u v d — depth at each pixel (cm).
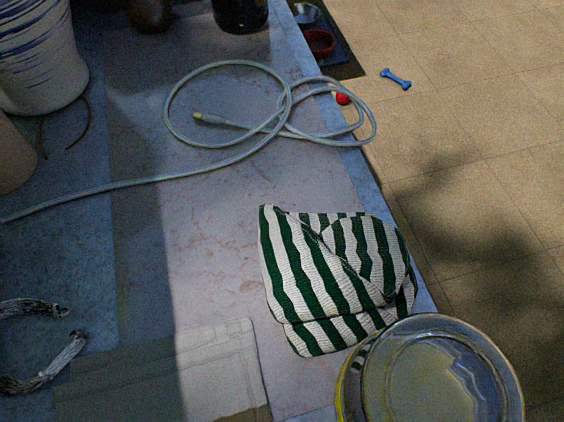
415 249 127.9
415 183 141.5
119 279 34.0
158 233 36.3
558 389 105.6
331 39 177.7
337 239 31.9
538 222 132.8
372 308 29.5
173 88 45.6
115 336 31.6
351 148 41.7
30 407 28.9
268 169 40.1
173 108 44.7
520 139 152.2
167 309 32.6
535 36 186.1
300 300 27.6
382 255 30.9
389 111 160.2
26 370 30.3
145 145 41.9
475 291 120.3
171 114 44.2
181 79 46.4
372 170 144.6
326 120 43.8
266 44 50.6
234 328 31.6
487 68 174.0
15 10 33.1
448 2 200.9
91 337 31.6
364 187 39.1
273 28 52.4
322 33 179.8
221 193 38.6
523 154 148.3
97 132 43.1
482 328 114.4
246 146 41.7
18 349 31.1
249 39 51.2
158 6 49.3
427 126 155.8
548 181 141.7
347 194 38.5
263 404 28.6
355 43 183.3
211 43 50.8
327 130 42.8
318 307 27.5
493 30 188.5
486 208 135.8
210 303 32.9
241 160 40.7
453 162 146.4
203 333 31.3
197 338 31.1
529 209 135.5
